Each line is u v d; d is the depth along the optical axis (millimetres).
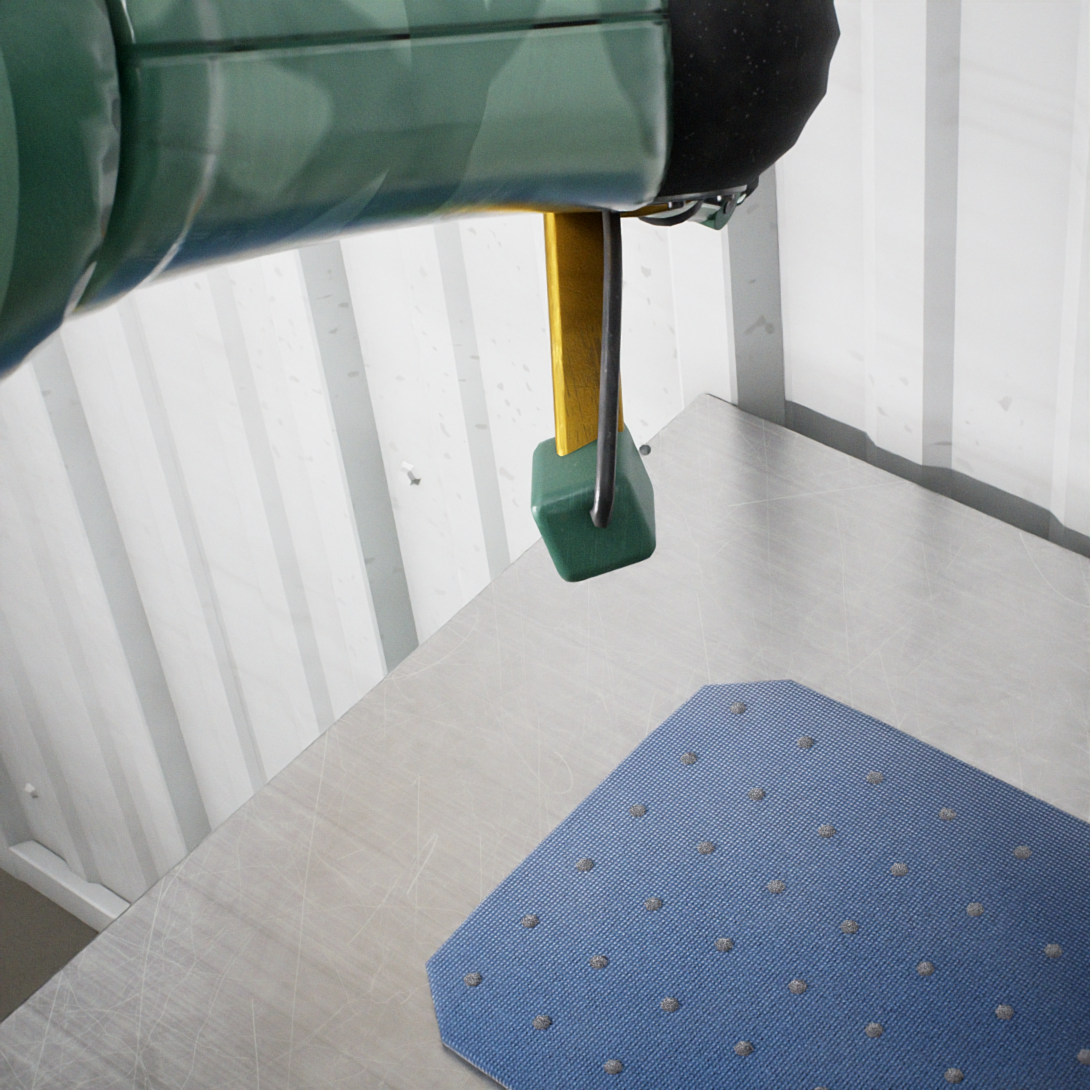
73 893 1975
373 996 817
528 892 837
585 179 328
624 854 846
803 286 984
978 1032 779
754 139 353
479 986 810
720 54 342
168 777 1700
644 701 904
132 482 1493
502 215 331
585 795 873
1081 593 924
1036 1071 766
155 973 833
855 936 811
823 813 851
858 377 996
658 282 1043
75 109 228
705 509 978
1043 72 837
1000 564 940
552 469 418
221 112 251
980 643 910
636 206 355
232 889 857
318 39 265
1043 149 858
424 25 282
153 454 1436
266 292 1256
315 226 284
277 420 1329
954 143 883
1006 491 979
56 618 1685
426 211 305
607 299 407
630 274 1052
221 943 840
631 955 814
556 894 835
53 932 2000
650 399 1097
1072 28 818
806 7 350
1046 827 837
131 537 1542
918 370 959
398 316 1190
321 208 280
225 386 1330
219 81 250
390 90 278
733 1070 777
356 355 1229
